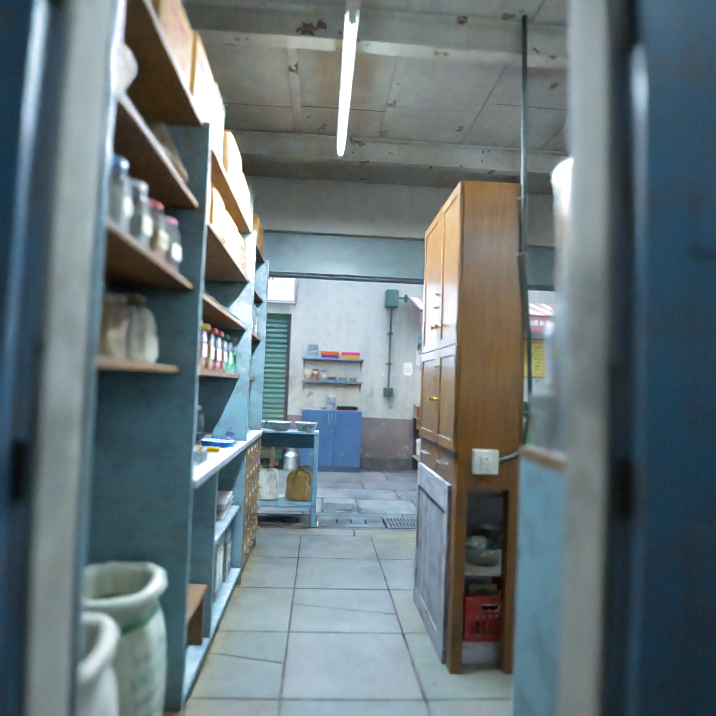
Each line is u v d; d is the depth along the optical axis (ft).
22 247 2.522
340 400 25.824
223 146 8.300
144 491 5.892
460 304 7.465
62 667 2.951
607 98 2.927
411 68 9.103
